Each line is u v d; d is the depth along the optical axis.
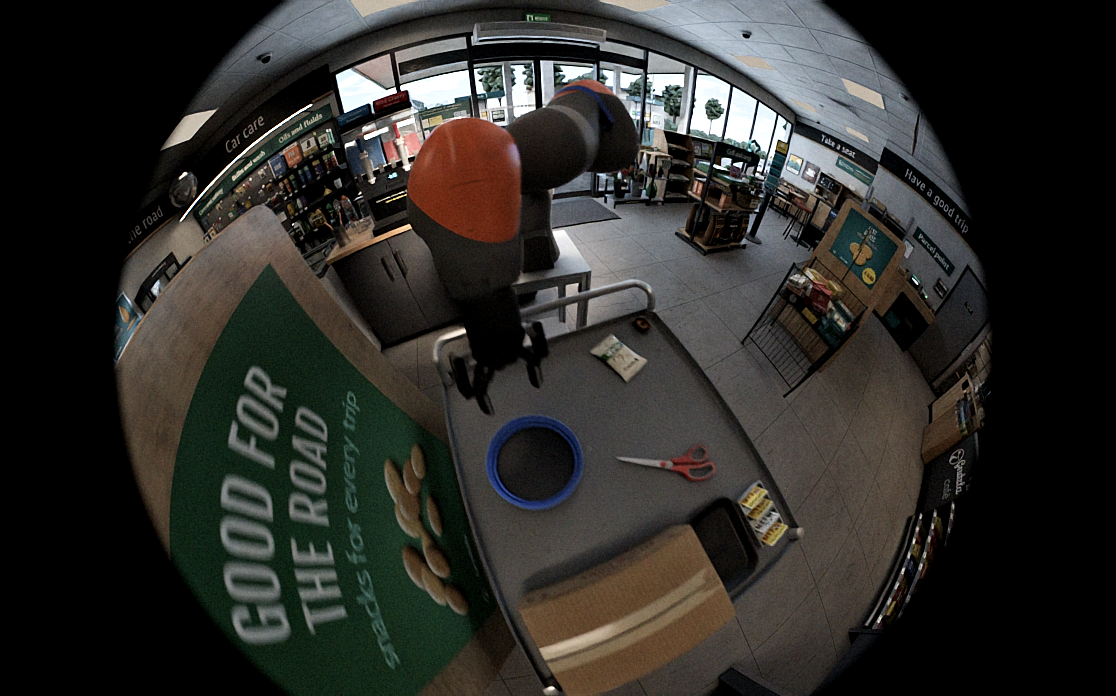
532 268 0.922
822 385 1.336
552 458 0.448
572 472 0.432
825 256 1.110
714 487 0.386
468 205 0.202
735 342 1.664
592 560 0.329
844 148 1.862
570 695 0.117
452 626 0.207
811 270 1.086
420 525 0.315
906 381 1.092
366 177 0.894
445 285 0.259
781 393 1.353
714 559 0.293
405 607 0.163
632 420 0.493
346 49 0.728
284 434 0.139
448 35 1.137
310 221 1.912
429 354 1.693
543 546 0.349
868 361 1.401
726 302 1.953
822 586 0.441
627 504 0.389
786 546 0.262
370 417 0.316
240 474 0.072
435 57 1.339
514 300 0.292
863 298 0.872
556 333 1.440
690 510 0.366
